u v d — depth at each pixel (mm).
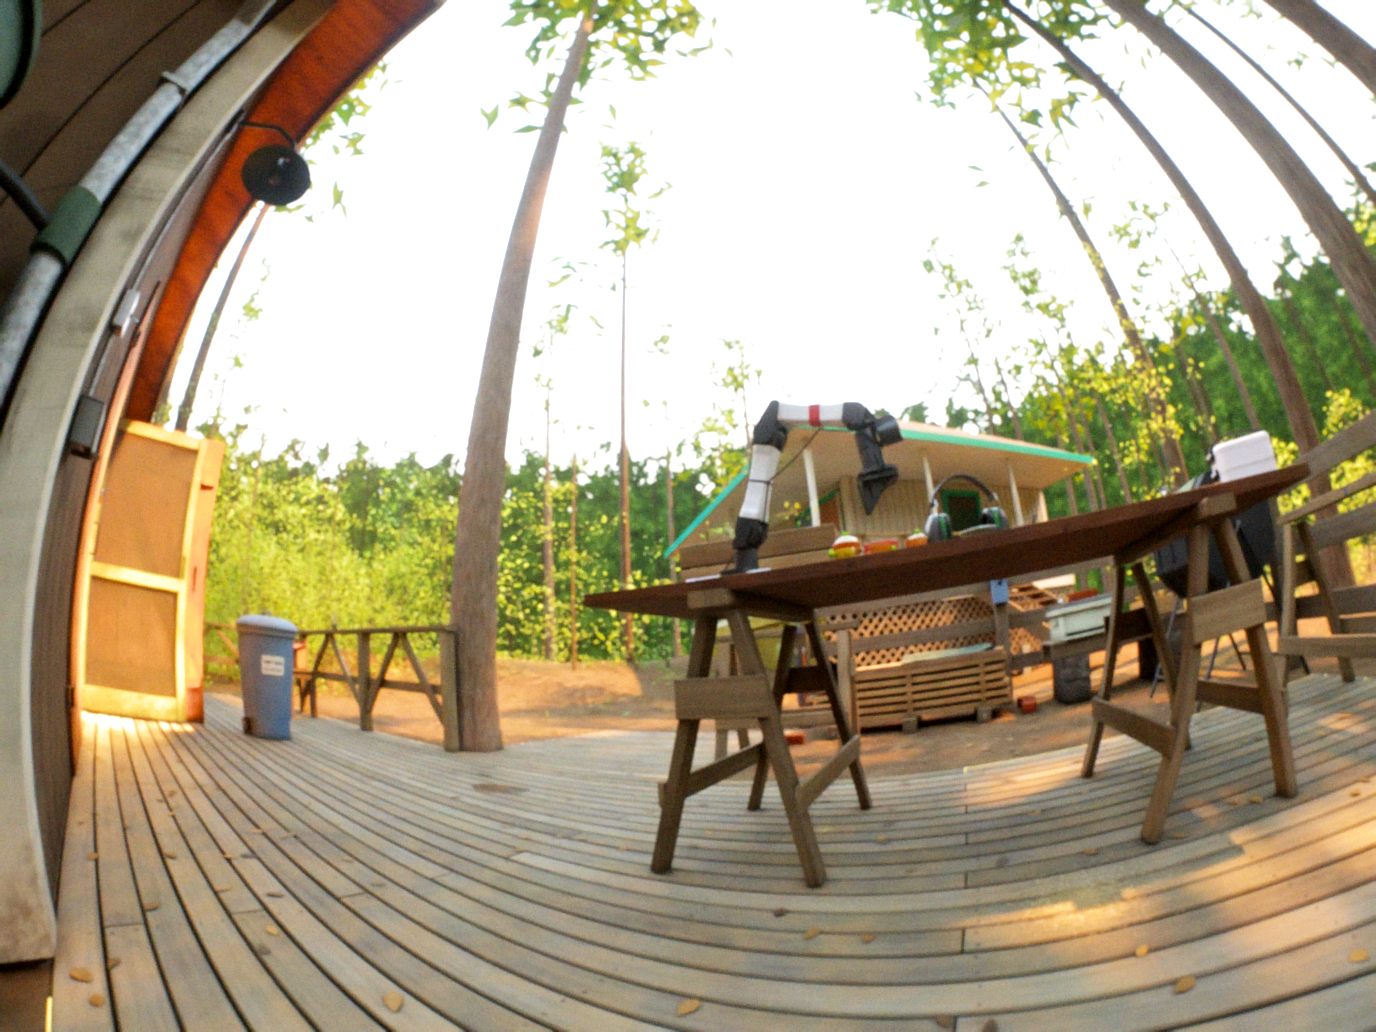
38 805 330
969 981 493
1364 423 727
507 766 2789
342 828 1274
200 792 1167
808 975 629
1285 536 1064
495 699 3484
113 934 307
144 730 1721
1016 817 1141
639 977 665
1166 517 877
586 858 1325
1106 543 1139
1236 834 493
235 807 1154
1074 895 616
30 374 340
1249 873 368
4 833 195
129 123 380
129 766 1109
